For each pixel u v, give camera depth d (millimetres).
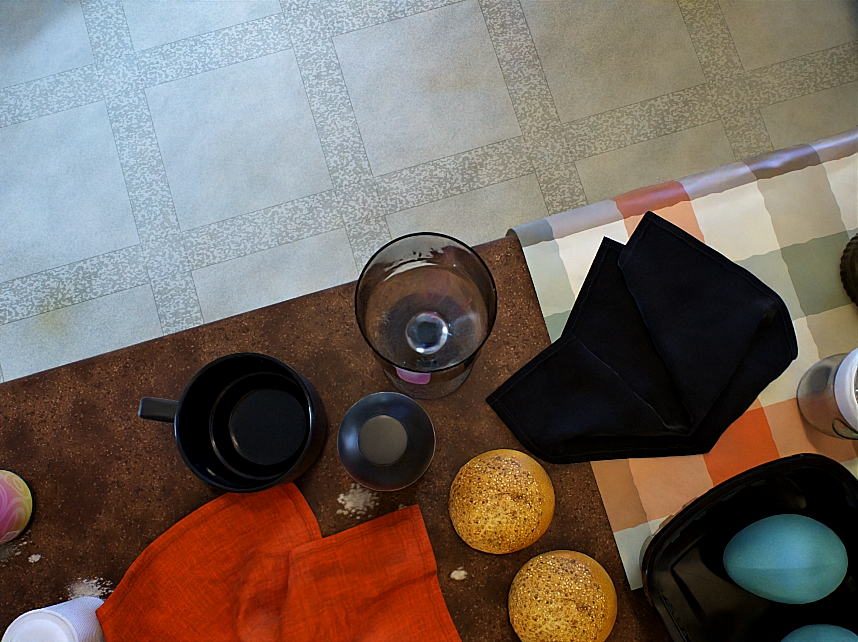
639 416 601
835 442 615
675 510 607
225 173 1599
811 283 634
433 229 1583
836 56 1643
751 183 644
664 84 1632
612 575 600
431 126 1616
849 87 1633
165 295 1560
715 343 612
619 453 612
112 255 1572
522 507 573
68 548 602
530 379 621
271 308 631
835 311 631
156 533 604
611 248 633
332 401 619
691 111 1623
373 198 1592
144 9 1652
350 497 608
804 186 643
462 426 617
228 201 1590
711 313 621
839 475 547
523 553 603
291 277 1567
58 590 597
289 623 562
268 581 583
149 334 1548
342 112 1619
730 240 637
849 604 593
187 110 1618
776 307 626
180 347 625
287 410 611
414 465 432
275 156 1604
